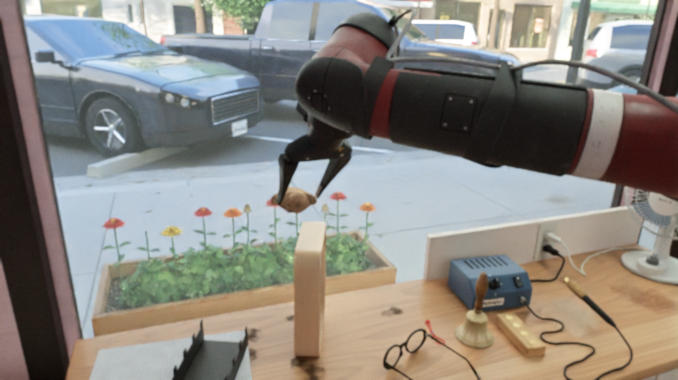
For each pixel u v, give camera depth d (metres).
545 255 1.379
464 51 5.831
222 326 1.050
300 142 0.743
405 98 0.480
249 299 1.533
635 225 1.486
